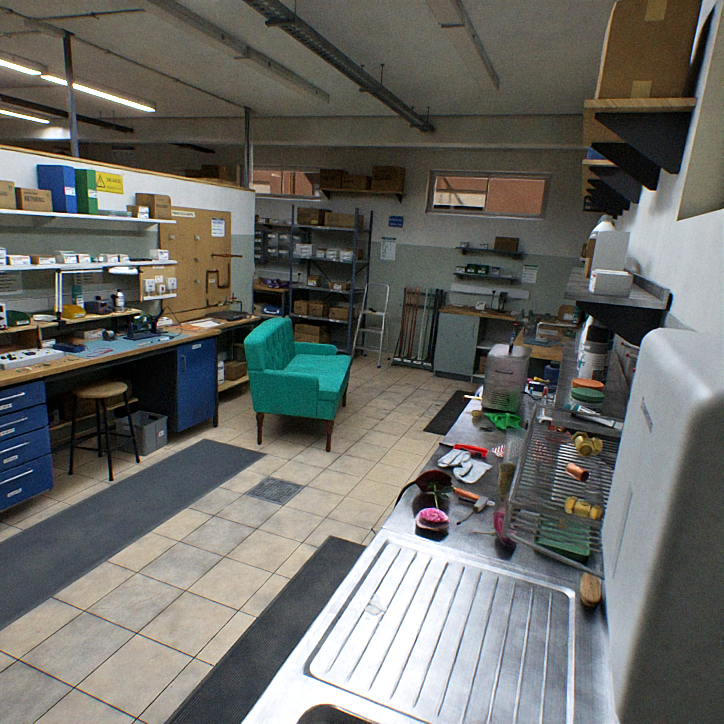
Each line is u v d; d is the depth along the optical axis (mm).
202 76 4201
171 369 3895
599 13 2552
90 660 2046
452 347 6353
